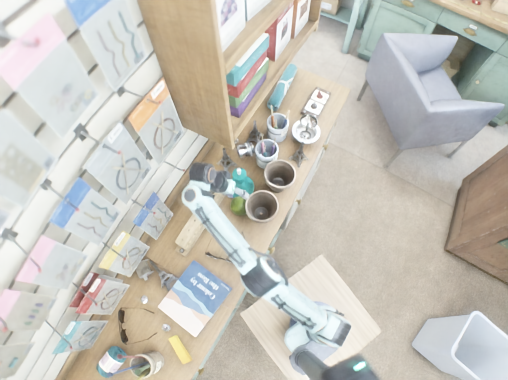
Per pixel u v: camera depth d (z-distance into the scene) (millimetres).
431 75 1845
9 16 306
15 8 303
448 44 1712
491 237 1356
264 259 584
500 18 1549
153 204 794
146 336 923
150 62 630
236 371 1604
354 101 2345
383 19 2026
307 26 1022
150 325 939
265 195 1032
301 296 624
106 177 575
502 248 1374
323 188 2048
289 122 1240
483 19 1543
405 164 2107
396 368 1557
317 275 1035
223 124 762
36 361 673
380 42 1727
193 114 798
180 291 968
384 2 1884
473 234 1489
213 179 638
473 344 1431
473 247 1542
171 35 541
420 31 1924
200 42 522
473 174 1795
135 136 719
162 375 871
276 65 937
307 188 2051
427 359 1560
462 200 1821
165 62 638
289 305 594
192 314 938
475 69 1960
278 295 574
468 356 1420
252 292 559
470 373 1100
